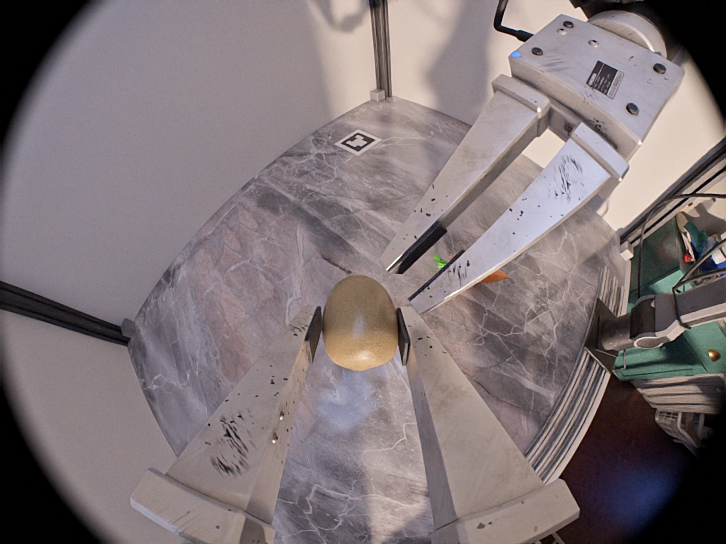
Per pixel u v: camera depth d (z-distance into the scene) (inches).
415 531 8.05
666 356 14.54
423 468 10.64
